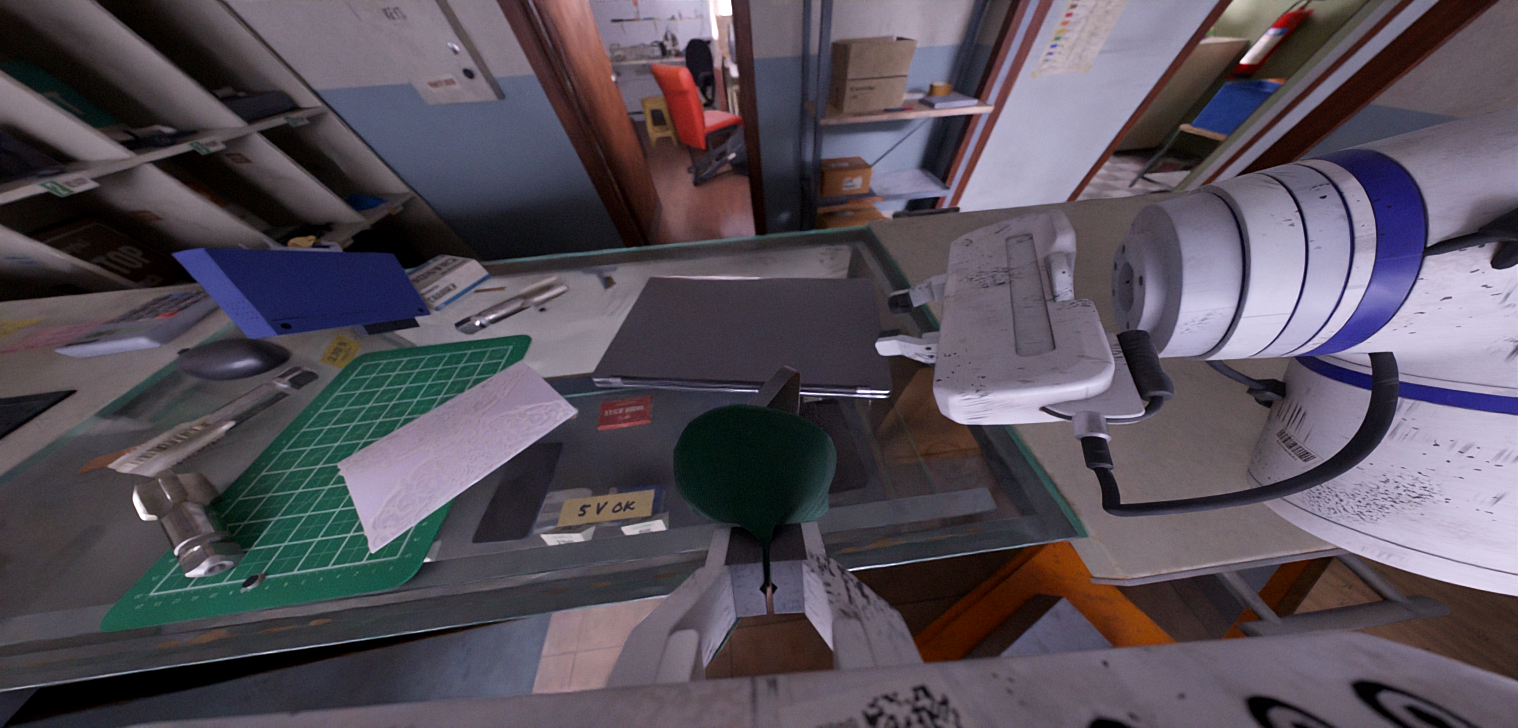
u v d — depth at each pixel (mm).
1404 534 147
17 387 377
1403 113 552
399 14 1128
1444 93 518
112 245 1000
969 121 1524
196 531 237
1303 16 2240
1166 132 3061
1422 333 113
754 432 111
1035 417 157
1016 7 1207
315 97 1307
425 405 331
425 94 1310
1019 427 290
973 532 235
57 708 362
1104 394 139
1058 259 174
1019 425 291
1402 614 203
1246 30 2549
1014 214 557
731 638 889
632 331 371
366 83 1317
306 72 1271
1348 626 201
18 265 782
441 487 270
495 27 1230
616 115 1936
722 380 318
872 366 321
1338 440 152
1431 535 141
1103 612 782
